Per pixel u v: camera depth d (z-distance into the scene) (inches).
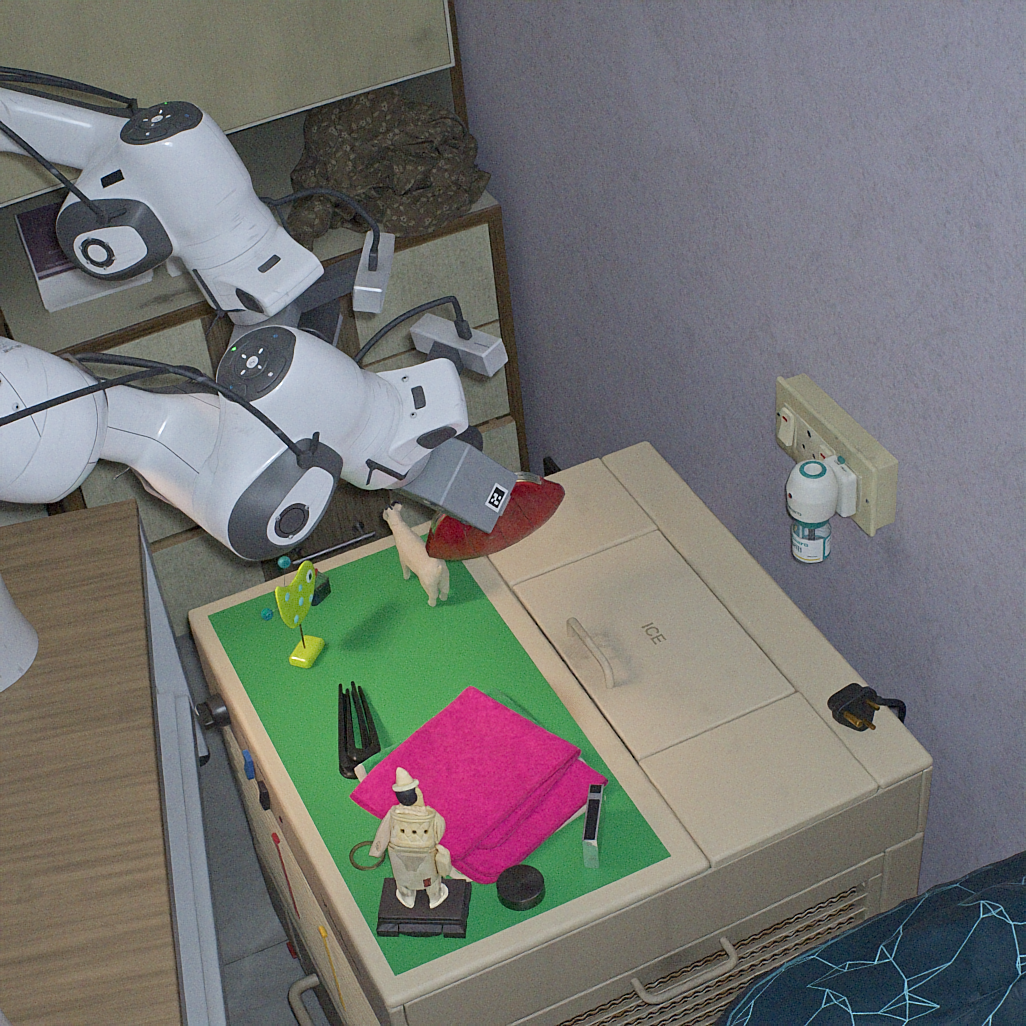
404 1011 56.82
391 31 91.50
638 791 61.86
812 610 78.87
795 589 79.80
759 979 48.85
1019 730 65.13
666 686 65.60
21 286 93.63
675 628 67.86
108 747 72.26
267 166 100.86
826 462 68.08
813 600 78.41
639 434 91.00
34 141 62.22
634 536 72.12
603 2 76.31
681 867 59.15
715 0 66.95
